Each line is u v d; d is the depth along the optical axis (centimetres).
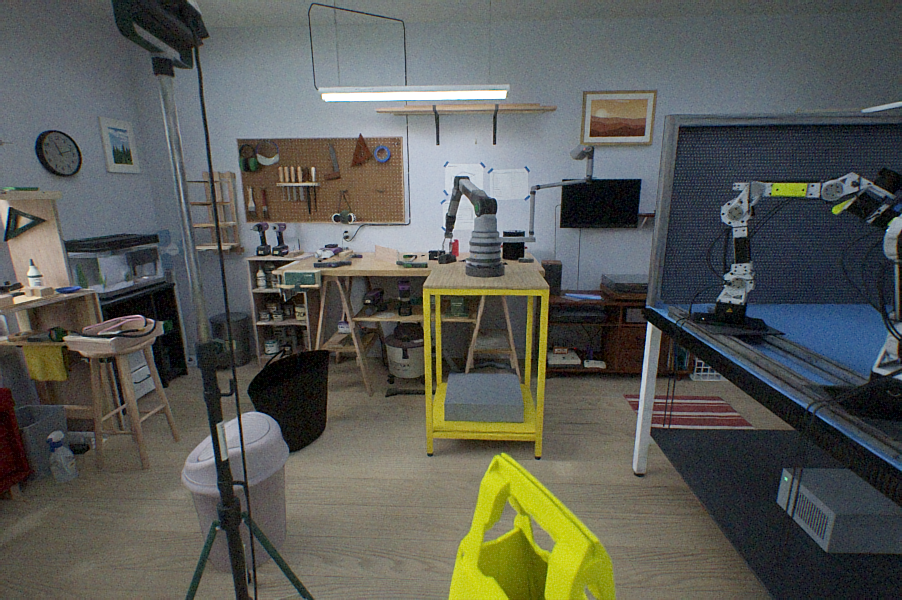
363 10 278.4
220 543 152.6
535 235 329.6
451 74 305.9
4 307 189.7
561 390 296.5
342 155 320.1
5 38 230.8
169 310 312.7
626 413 265.8
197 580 105.8
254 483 148.4
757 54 293.9
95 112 285.7
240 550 114.3
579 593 48.2
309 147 319.9
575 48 298.3
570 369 309.3
